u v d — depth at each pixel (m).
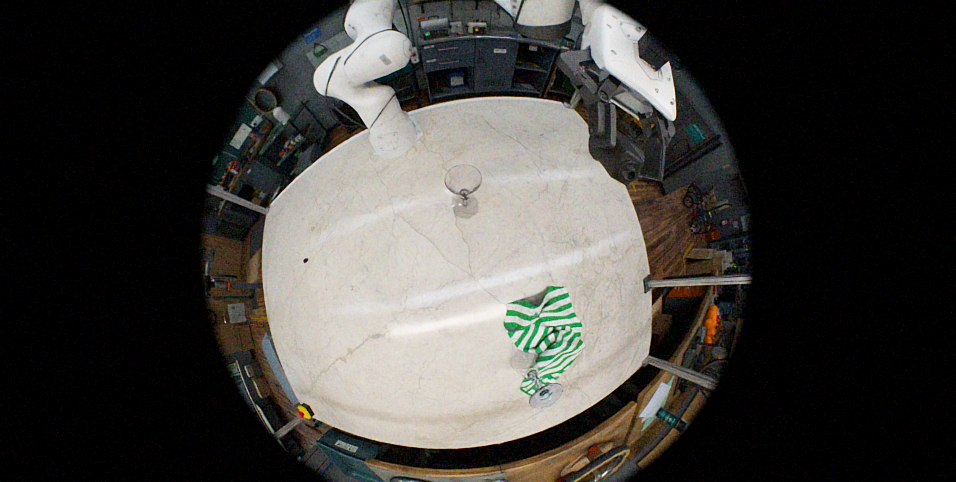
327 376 0.315
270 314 0.324
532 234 0.417
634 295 0.395
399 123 0.349
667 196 1.430
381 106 0.254
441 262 0.401
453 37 0.581
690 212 1.468
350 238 0.404
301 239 0.397
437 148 0.453
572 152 0.470
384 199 0.424
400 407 0.321
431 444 0.286
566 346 0.332
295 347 0.317
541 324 0.369
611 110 0.062
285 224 0.404
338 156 0.454
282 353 0.294
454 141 0.458
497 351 0.370
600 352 0.365
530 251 0.410
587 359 0.362
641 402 0.235
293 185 0.437
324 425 0.678
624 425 0.210
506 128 0.474
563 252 0.412
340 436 0.297
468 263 0.402
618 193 0.454
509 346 0.372
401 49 0.119
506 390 0.348
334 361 0.333
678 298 0.687
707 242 1.406
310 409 0.238
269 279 0.355
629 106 0.068
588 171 0.460
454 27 0.581
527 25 0.073
